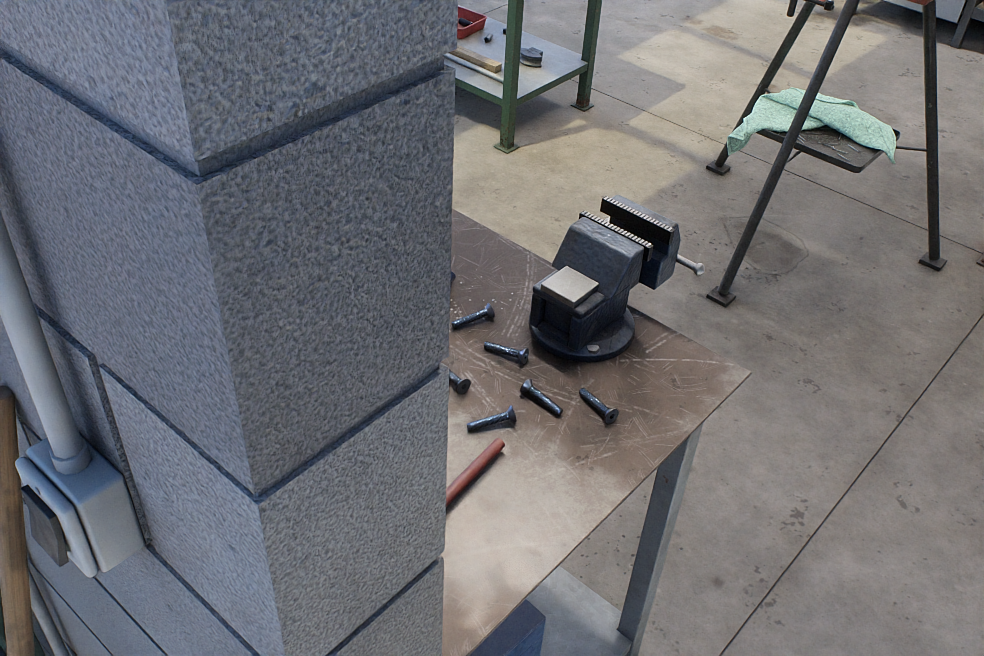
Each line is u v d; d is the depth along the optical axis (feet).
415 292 1.703
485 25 12.762
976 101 13.120
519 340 4.564
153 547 2.339
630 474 3.953
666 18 14.853
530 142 11.733
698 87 13.079
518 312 4.724
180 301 1.431
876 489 7.708
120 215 1.430
